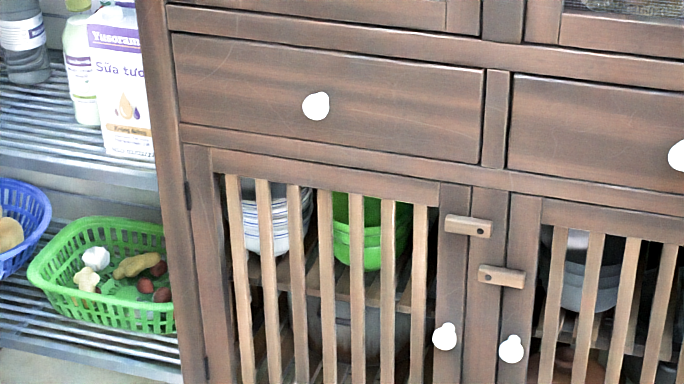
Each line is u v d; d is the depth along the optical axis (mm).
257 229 1382
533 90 1112
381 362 1382
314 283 1390
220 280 1388
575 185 1156
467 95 1138
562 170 1150
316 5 1140
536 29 1079
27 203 2065
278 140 1244
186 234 1359
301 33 1162
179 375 1637
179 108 1264
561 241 1204
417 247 1269
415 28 1119
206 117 1257
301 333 1398
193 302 1417
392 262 1292
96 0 1572
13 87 1683
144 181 1458
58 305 1770
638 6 1091
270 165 1268
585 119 1111
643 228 1159
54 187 2022
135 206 1920
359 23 1144
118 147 1489
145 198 1967
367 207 1438
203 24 1194
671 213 1138
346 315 1528
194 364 1478
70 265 1826
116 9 1398
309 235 1481
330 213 1284
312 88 1193
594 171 1139
